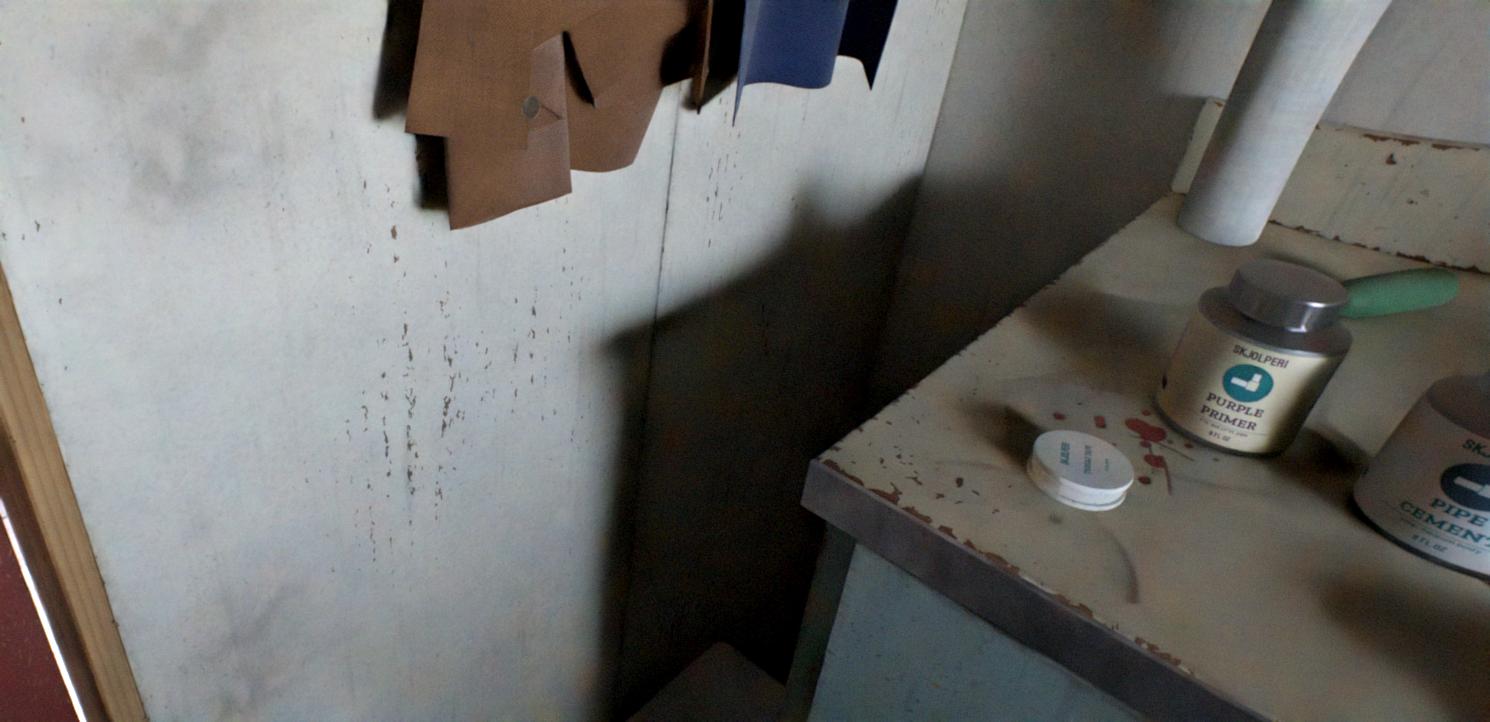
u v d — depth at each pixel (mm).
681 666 1215
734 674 1162
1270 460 561
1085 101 944
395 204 568
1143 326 686
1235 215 793
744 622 1314
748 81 753
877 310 1179
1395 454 503
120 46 422
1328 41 715
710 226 826
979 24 990
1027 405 596
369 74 519
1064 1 925
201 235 488
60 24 402
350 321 582
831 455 544
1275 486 541
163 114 449
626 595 1019
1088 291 727
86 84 419
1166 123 899
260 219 509
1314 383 533
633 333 811
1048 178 997
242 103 474
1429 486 487
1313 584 477
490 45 473
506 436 744
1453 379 502
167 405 517
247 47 464
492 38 471
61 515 499
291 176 511
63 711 651
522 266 673
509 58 478
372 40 511
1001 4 968
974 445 559
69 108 418
